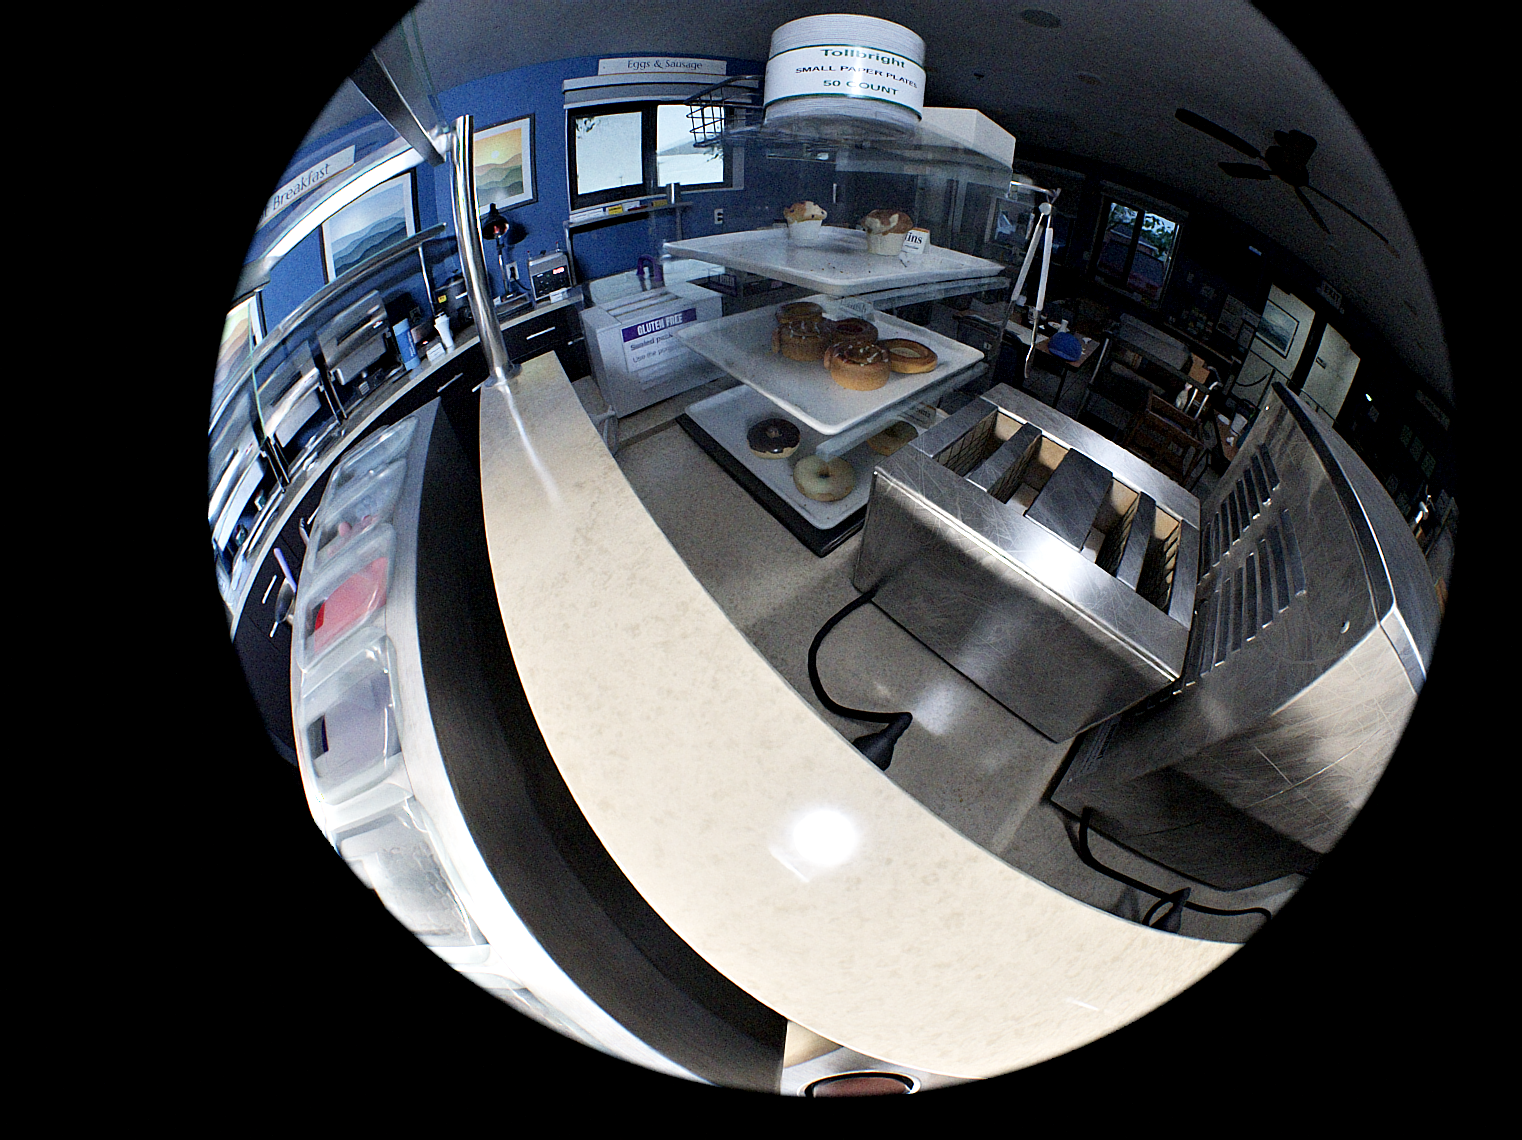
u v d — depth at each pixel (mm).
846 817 113
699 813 108
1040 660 267
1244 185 1120
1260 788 64
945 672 370
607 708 136
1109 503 353
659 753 125
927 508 296
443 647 142
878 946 64
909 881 89
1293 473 145
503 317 1282
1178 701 168
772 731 141
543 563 190
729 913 74
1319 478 107
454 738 98
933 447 344
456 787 71
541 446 273
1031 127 2526
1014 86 1610
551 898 61
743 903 78
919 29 1078
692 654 165
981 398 424
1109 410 2937
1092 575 239
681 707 144
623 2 557
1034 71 1252
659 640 167
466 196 210
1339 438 133
